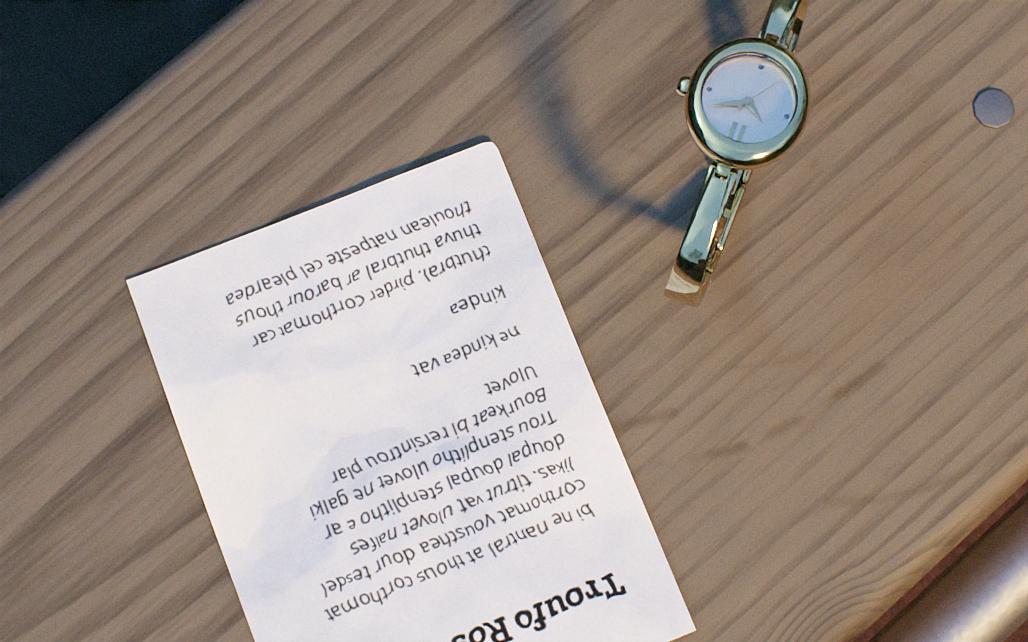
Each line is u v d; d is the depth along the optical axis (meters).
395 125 0.435
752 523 0.415
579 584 0.411
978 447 0.418
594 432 0.418
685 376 0.422
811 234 0.429
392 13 0.441
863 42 0.438
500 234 0.428
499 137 0.435
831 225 0.429
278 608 0.411
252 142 0.435
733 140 0.382
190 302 0.426
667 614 0.409
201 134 0.436
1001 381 0.421
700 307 0.425
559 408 0.419
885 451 0.418
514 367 0.421
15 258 0.430
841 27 0.439
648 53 0.438
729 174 0.384
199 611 0.412
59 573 0.414
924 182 0.431
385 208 0.430
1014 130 0.433
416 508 0.415
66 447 0.420
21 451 0.420
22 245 0.430
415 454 0.417
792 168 0.432
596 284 0.427
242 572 0.413
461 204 0.430
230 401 0.421
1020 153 0.432
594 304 0.426
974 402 0.420
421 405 0.420
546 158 0.433
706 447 0.418
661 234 0.429
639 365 0.423
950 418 0.419
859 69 0.437
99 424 0.421
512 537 0.413
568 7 0.441
